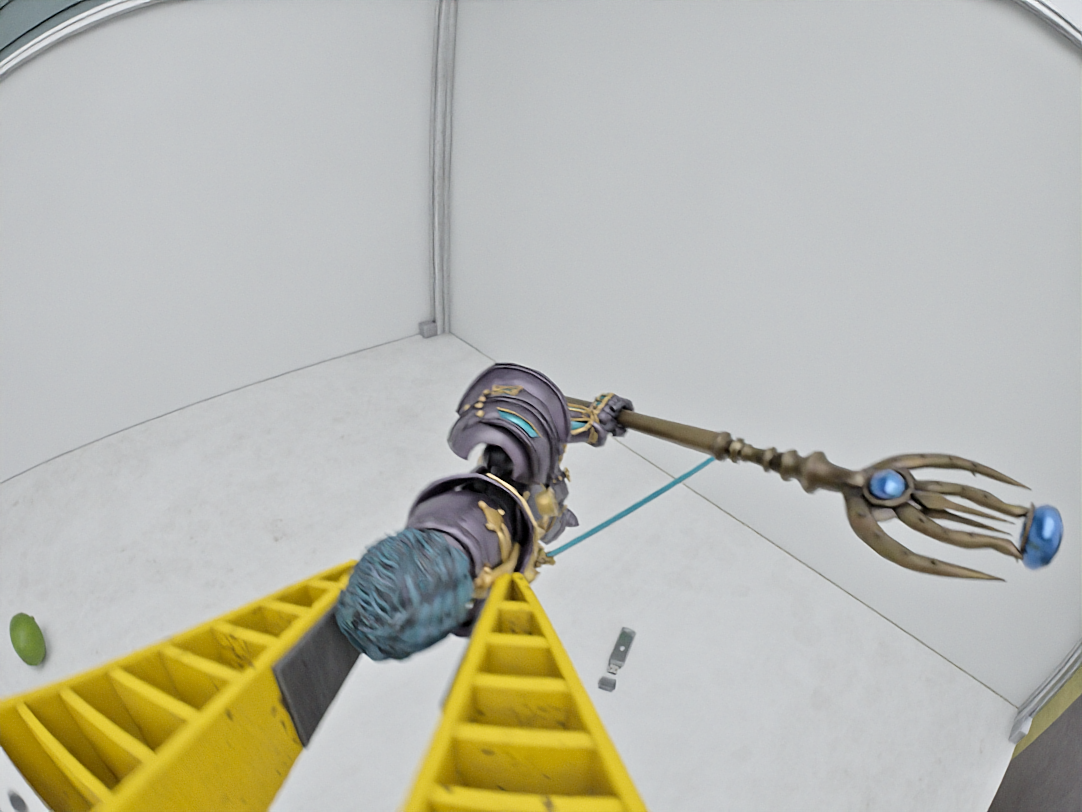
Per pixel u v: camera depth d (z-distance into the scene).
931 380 0.382
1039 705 0.220
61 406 0.588
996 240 0.284
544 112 0.671
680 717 0.394
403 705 0.396
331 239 0.839
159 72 0.487
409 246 0.949
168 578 0.468
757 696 0.405
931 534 0.064
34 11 0.207
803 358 0.497
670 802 0.317
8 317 0.454
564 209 0.708
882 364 0.423
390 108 0.787
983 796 0.183
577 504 0.647
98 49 0.374
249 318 0.798
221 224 0.692
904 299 0.385
